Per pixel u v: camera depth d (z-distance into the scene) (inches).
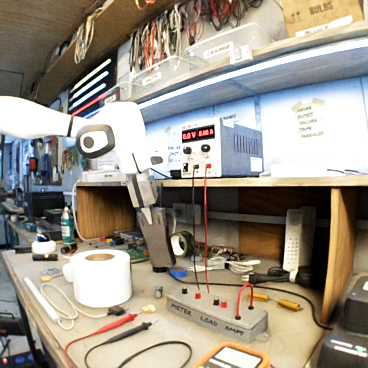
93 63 71.86
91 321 18.51
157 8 48.12
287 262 27.69
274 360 13.06
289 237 27.54
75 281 21.88
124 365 13.21
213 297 20.43
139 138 23.66
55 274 28.73
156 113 46.02
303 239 29.45
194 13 40.23
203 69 27.98
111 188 52.66
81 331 16.79
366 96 24.74
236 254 34.42
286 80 29.30
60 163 91.56
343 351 9.63
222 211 41.04
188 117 45.46
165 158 24.02
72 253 38.72
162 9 48.16
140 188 24.73
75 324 17.72
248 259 35.25
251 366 11.01
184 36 46.15
